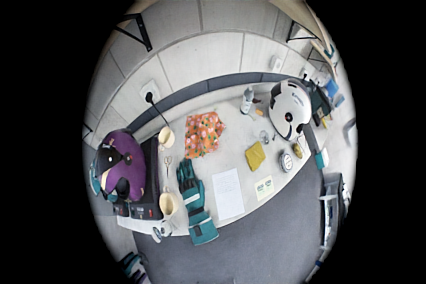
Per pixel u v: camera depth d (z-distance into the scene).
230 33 0.228
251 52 0.313
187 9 0.114
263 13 0.143
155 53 0.184
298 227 0.775
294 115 0.284
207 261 0.750
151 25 0.095
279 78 0.488
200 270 0.673
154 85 0.261
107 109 0.146
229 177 0.372
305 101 0.222
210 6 0.126
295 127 0.309
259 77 0.460
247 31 0.225
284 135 0.403
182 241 0.852
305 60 0.314
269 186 0.348
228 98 0.517
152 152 0.352
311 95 0.386
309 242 0.533
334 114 0.538
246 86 0.475
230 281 0.581
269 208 1.000
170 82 0.315
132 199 0.200
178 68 0.283
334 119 0.562
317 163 1.102
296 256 0.523
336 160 0.562
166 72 0.269
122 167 0.158
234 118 0.473
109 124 0.200
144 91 0.238
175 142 0.432
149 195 0.276
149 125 0.409
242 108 0.451
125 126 0.309
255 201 0.332
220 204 0.334
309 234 0.620
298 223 0.806
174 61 0.251
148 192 0.280
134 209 0.240
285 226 0.850
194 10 0.125
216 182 0.366
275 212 0.966
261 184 0.355
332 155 0.701
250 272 0.626
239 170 0.382
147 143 0.362
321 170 1.054
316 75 0.437
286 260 0.567
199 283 0.550
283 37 0.221
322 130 0.402
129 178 0.185
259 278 0.536
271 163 0.386
